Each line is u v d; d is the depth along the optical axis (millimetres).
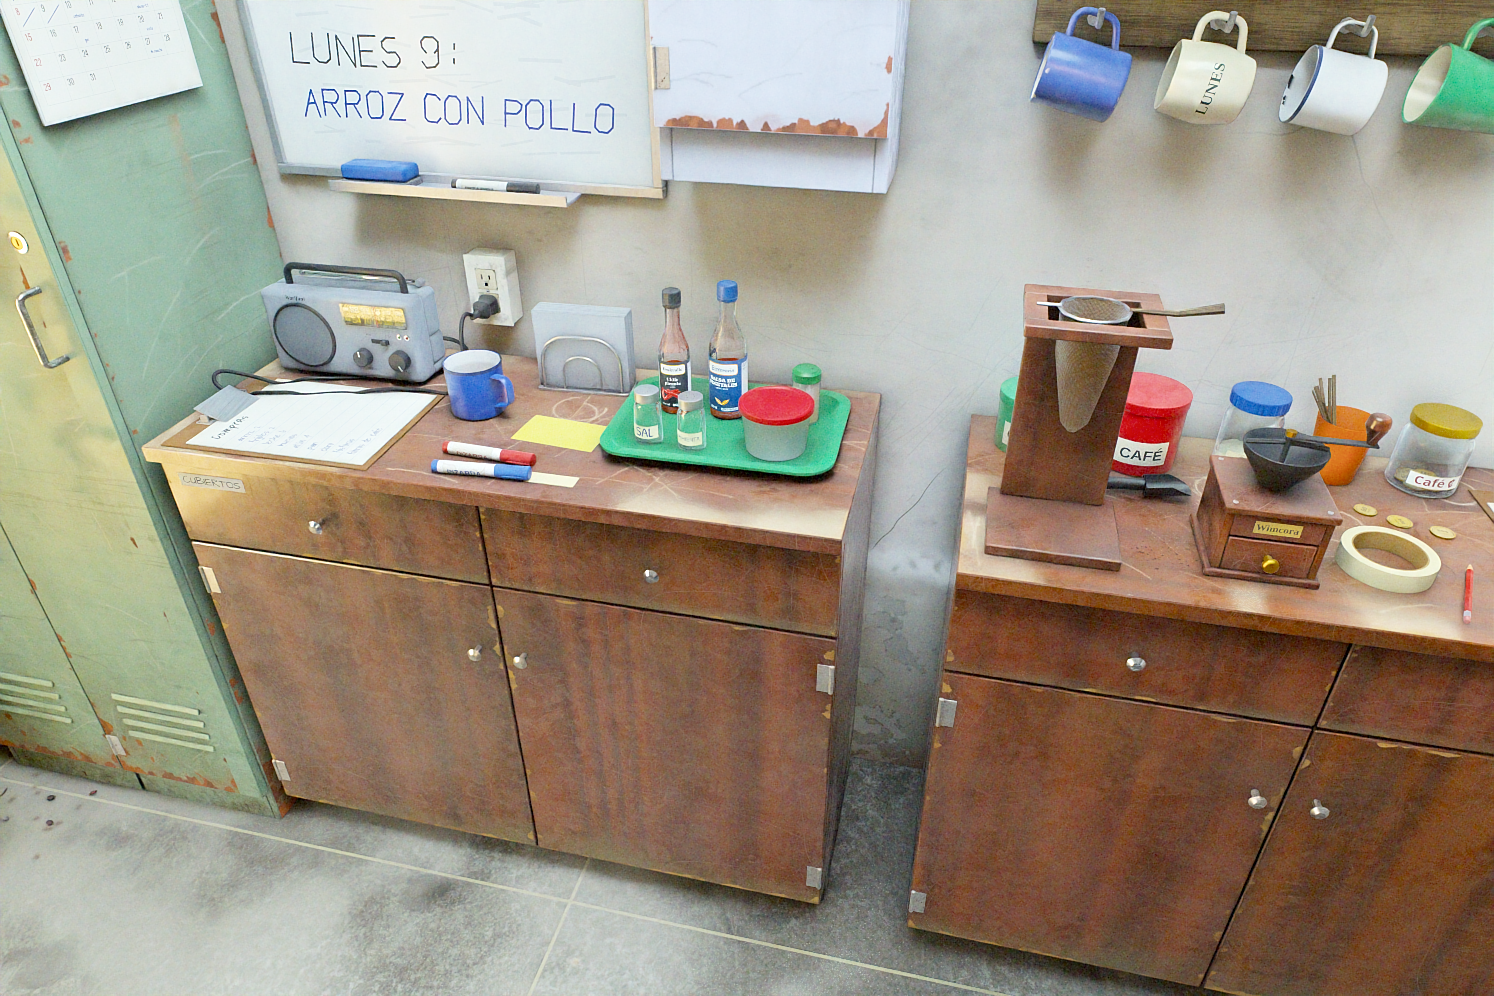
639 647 1390
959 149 1315
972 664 1259
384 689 1570
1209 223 1292
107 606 1582
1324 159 1222
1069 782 1328
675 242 1477
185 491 1433
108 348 1335
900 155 1336
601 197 1466
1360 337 1324
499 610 1414
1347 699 1157
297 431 1406
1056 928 1493
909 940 1633
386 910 1678
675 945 1624
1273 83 1192
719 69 1186
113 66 1273
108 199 1306
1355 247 1267
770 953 1613
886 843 1796
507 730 1554
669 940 1632
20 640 1689
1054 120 1269
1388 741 1177
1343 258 1277
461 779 1650
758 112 1203
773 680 1364
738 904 1689
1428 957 1348
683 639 1362
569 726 1515
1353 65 1086
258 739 1744
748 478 1308
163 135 1380
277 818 1838
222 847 1786
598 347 1483
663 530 1242
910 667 1814
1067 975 1581
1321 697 1164
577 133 1411
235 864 1756
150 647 1614
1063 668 1229
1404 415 1366
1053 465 1243
